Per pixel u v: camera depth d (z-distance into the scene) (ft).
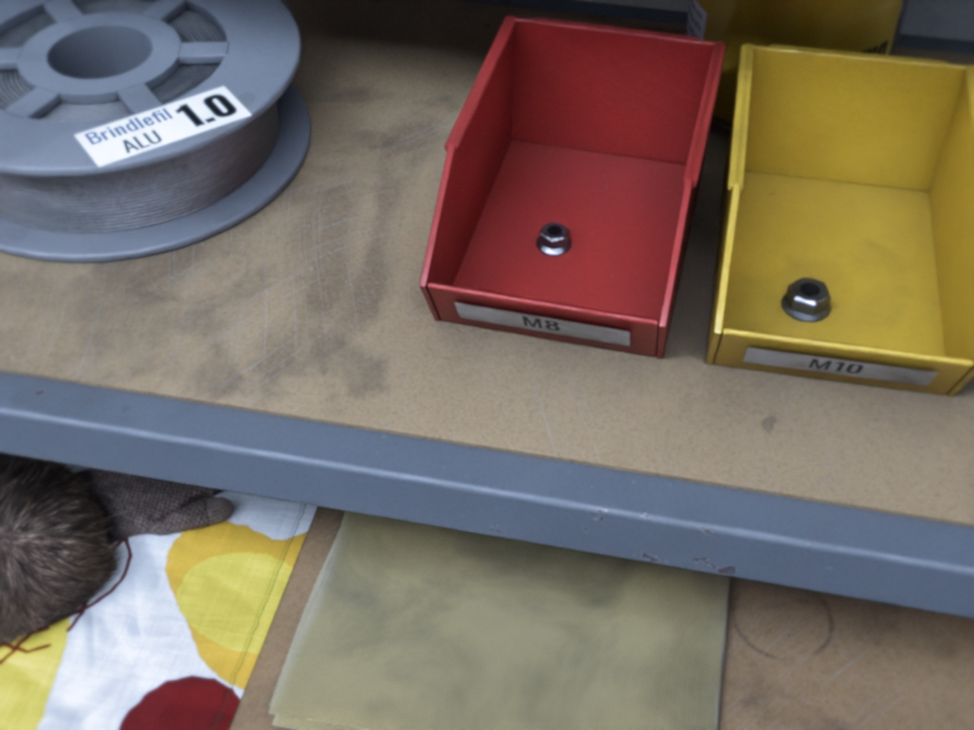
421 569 3.004
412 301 1.861
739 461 1.635
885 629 2.908
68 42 2.071
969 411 1.702
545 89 2.054
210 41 2.085
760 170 2.070
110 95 1.941
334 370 1.754
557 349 1.787
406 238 1.969
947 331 1.767
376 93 2.272
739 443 1.658
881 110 1.951
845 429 1.677
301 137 2.139
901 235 1.957
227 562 3.035
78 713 2.742
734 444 1.656
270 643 2.874
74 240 1.934
